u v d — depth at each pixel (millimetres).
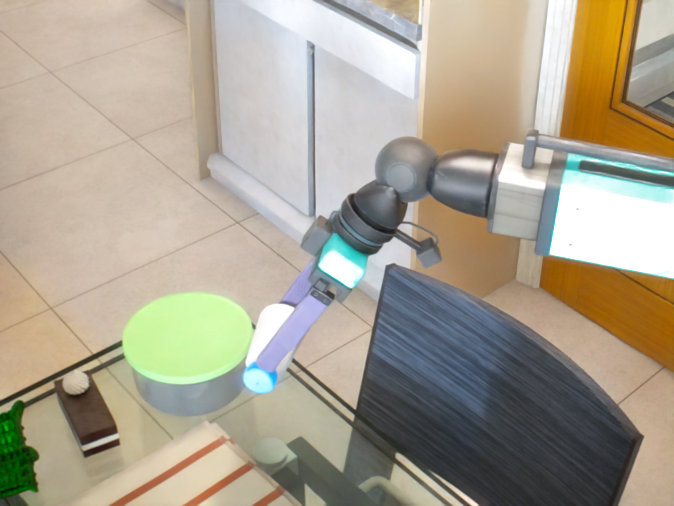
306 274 1259
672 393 2587
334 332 2679
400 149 1132
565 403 1378
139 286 2759
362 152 2657
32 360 2482
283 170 2964
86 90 3612
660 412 2528
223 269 2852
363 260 1152
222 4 2894
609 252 1110
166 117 3502
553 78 2563
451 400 1527
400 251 2690
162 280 2789
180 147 3352
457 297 1477
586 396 1345
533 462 1438
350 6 2388
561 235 1111
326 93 2680
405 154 1127
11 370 2445
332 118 2700
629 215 1082
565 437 1383
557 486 1402
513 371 1444
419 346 1532
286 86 2802
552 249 1123
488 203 1124
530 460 1443
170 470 1323
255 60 2869
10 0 4190
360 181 2708
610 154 1096
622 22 2374
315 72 2683
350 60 2459
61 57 3804
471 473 1532
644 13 2994
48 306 2656
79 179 3152
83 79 3677
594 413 1334
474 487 1533
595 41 2446
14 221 2944
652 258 1104
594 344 2721
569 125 2599
